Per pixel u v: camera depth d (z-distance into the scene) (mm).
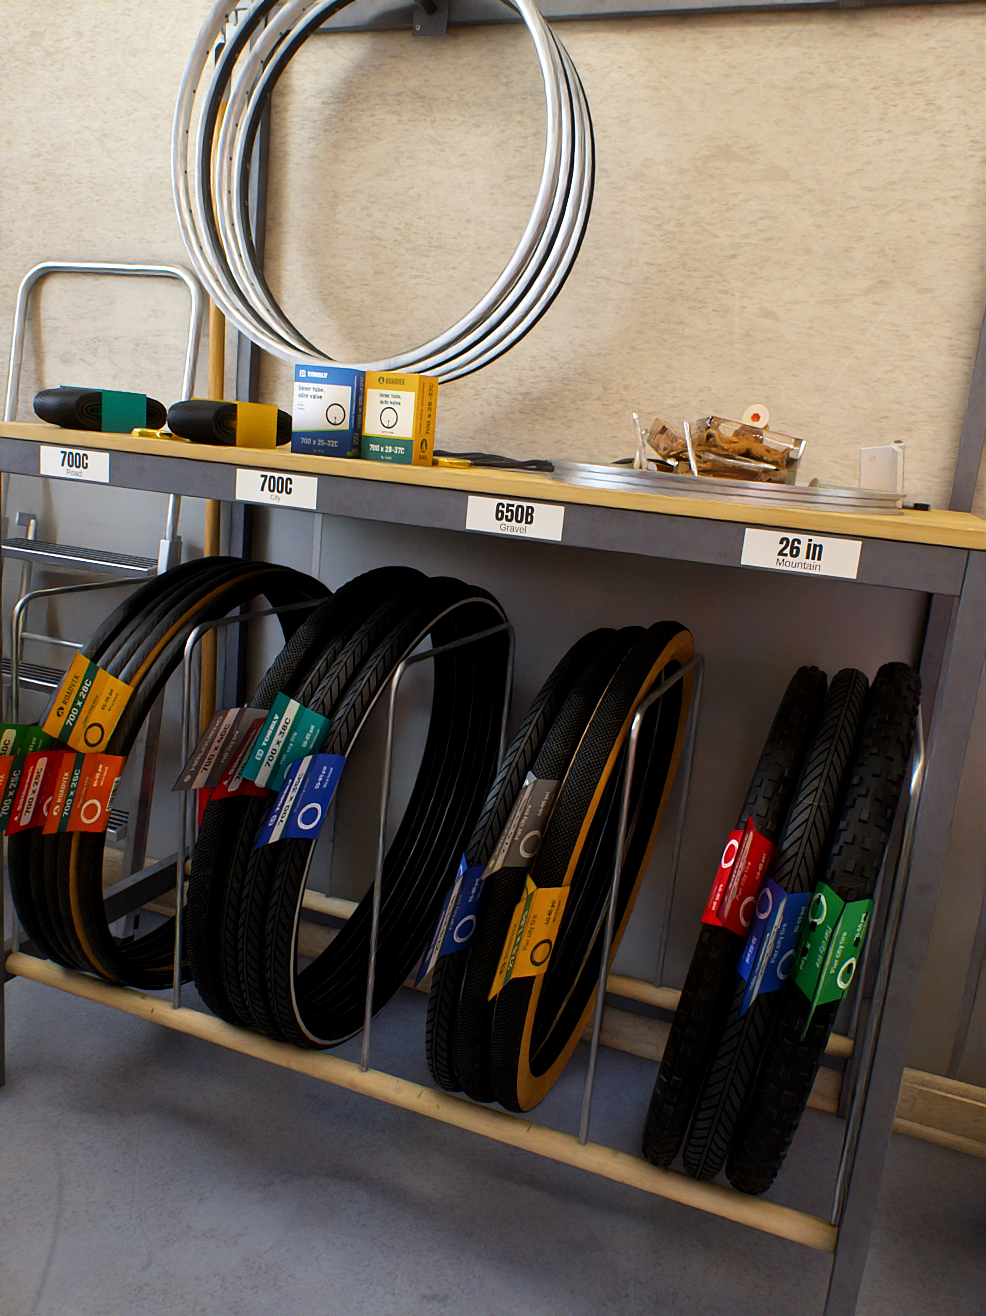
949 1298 1351
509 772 1158
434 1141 1557
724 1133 1083
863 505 1084
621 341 1663
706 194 1581
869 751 1085
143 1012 1464
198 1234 1338
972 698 976
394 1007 1907
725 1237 1420
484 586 1817
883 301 1516
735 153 1557
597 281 1662
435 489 1142
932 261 1485
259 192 1820
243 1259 1305
